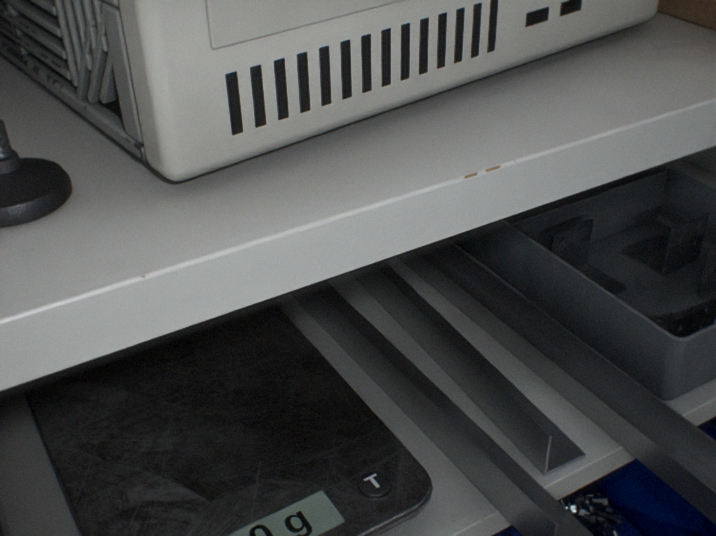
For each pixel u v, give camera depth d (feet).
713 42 1.346
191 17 0.857
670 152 1.163
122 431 1.579
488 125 1.101
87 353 0.834
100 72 1.006
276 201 0.944
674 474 1.499
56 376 1.712
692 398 1.709
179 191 0.968
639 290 2.000
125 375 1.711
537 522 1.381
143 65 0.868
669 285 2.014
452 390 1.742
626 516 2.439
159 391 1.669
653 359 1.676
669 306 1.945
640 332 1.686
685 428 1.572
